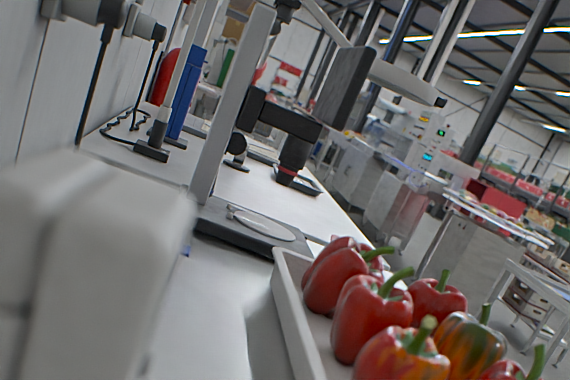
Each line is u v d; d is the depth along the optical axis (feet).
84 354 0.524
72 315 0.505
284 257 2.341
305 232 3.560
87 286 0.493
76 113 3.085
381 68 3.385
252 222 2.713
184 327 1.687
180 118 4.344
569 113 85.269
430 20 73.202
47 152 0.579
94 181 0.608
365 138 28.371
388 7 76.928
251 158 5.593
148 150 3.616
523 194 51.915
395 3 72.777
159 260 0.492
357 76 2.282
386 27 92.047
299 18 101.962
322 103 2.670
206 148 2.577
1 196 0.454
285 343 1.896
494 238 15.088
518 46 36.934
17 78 1.878
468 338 1.859
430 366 1.458
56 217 0.480
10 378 0.538
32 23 1.824
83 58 2.772
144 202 0.552
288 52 104.688
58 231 0.473
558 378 15.579
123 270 0.489
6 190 0.454
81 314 0.505
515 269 7.730
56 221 0.475
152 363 1.435
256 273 2.421
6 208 0.457
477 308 16.091
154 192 0.601
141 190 0.587
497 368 1.651
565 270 16.595
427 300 2.181
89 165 0.603
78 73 2.782
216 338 1.712
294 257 2.348
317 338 2.017
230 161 4.695
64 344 0.518
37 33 1.914
